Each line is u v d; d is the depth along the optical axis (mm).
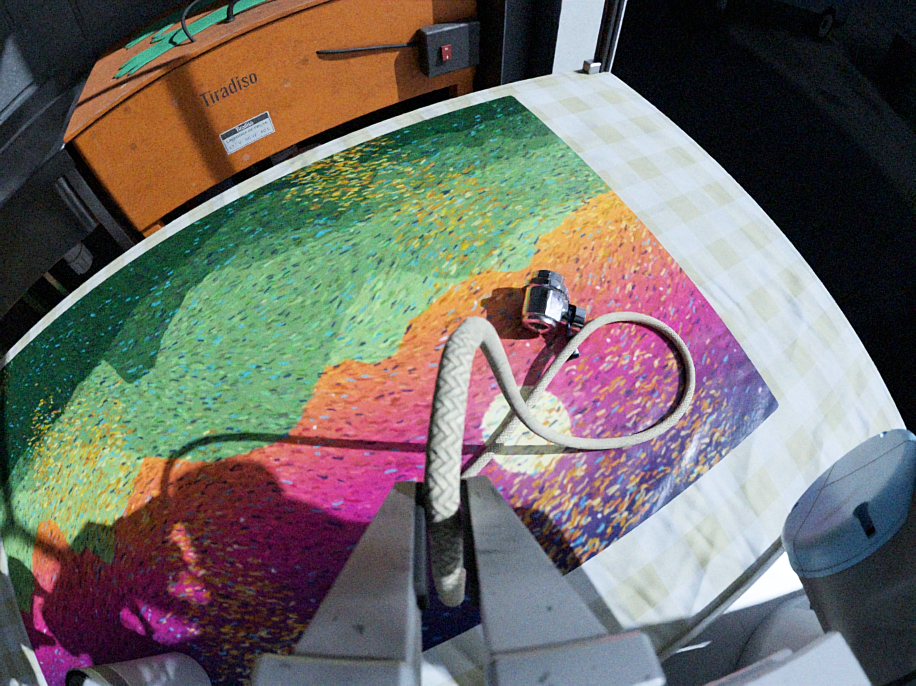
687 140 484
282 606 274
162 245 411
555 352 359
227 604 270
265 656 50
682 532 299
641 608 276
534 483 317
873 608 101
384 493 313
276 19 518
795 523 162
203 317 372
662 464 321
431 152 456
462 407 99
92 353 356
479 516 89
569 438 298
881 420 330
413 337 364
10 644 193
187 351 357
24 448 305
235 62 547
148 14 635
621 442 319
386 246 402
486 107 493
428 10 650
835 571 121
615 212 423
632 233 412
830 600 124
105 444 317
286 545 294
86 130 447
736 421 334
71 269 1075
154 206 671
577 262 396
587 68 533
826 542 127
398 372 351
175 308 376
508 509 91
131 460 313
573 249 402
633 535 300
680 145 478
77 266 859
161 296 383
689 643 248
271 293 382
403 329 367
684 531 299
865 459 148
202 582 275
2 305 583
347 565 75
